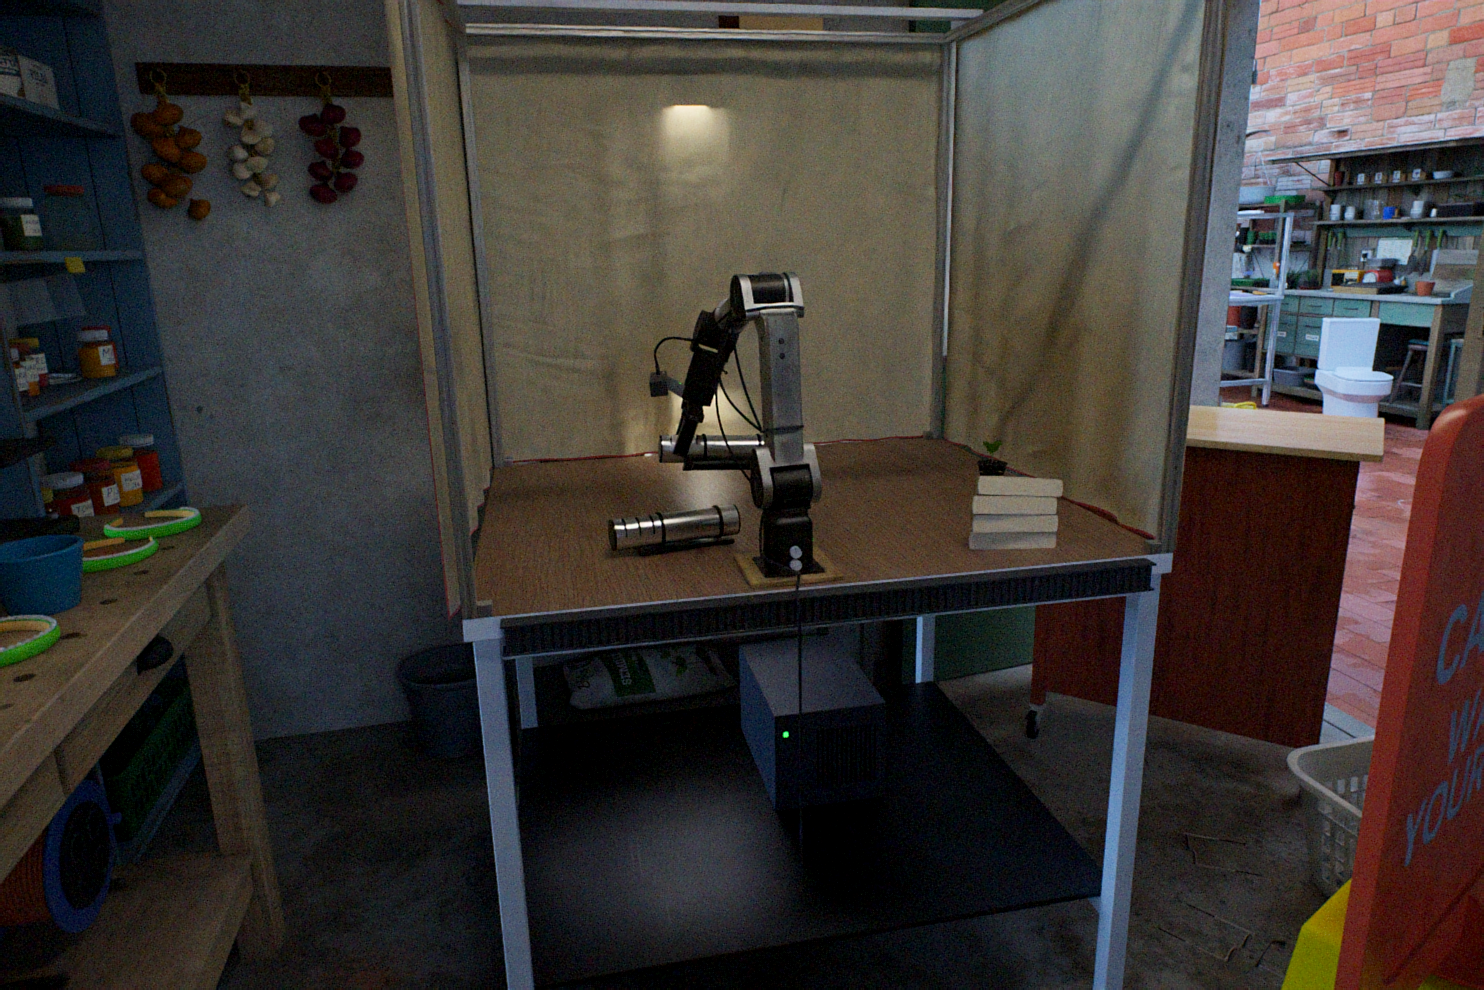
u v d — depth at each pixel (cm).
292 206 241.8
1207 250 299.0
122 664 117.8
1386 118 719.0
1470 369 207.7
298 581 264.4
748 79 208.3
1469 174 656.7
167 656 140.0
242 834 180.5
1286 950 184.5
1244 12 282.8
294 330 248.9
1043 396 189.0
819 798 194.5
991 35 197.4
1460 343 623.1
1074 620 251.7
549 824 190.6
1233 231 299.6
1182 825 224.0
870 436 233.8
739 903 166.8
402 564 270.2
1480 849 43.4
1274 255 833.5
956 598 139.1
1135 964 181.8
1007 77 192.9
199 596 163.4
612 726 228.7
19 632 118.4
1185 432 143.9
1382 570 387.1
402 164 114.0
